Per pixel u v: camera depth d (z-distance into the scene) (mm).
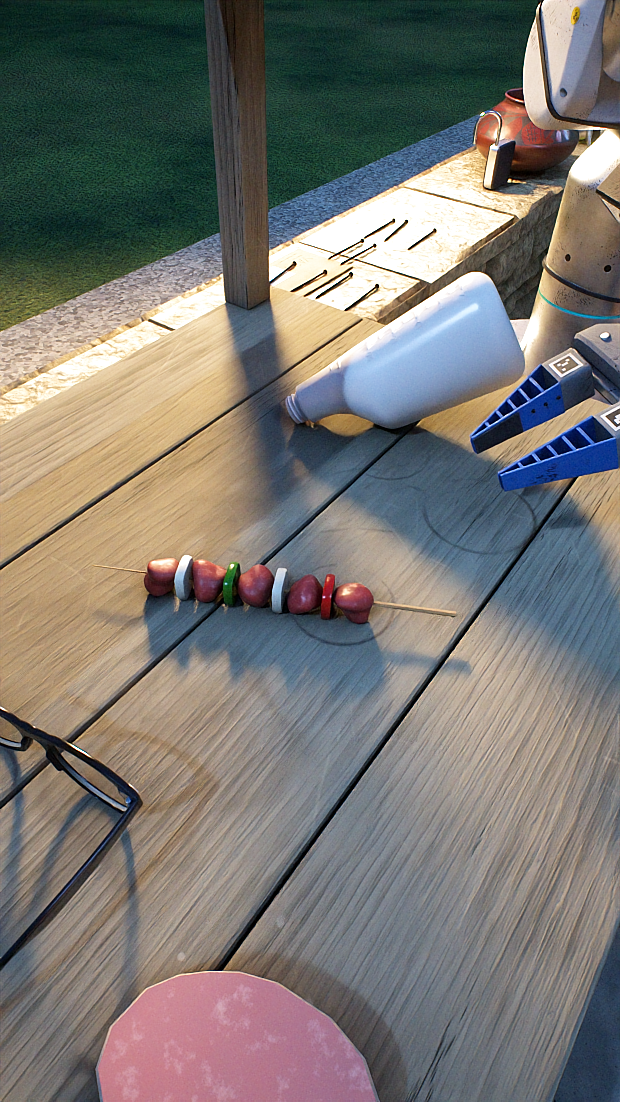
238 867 355
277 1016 293
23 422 620
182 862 356
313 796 382
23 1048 300
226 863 356
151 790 383
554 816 378
